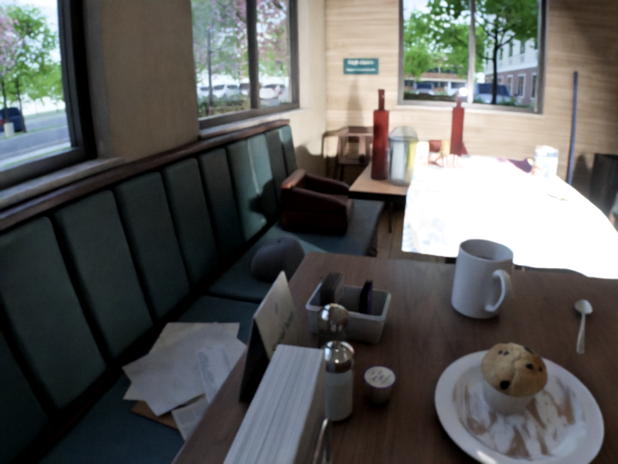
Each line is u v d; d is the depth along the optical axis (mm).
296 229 1644
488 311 489
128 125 993
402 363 431
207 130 1450
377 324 450
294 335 410
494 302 490
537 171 1270
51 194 720
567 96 2499
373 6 2711
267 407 219
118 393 745
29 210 648
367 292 465
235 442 194
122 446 613
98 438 624
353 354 334
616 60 2265
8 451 534
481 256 543
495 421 327
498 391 325
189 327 984
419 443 321
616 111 2398
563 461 257
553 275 605
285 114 2157
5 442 532
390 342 469
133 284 919
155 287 1001
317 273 651
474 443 293
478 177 1278
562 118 2574
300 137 2538
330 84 3051
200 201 1226
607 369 374
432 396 377
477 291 488
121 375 808
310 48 2568
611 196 2305
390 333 487
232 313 1049
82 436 623
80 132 910
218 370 822
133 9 923
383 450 318
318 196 1553
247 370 379
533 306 521
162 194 1041
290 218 1615
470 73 2750
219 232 1337
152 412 697
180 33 1154
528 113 2710
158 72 1083
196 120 1325
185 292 1132
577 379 345
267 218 1742
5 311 576
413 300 560
